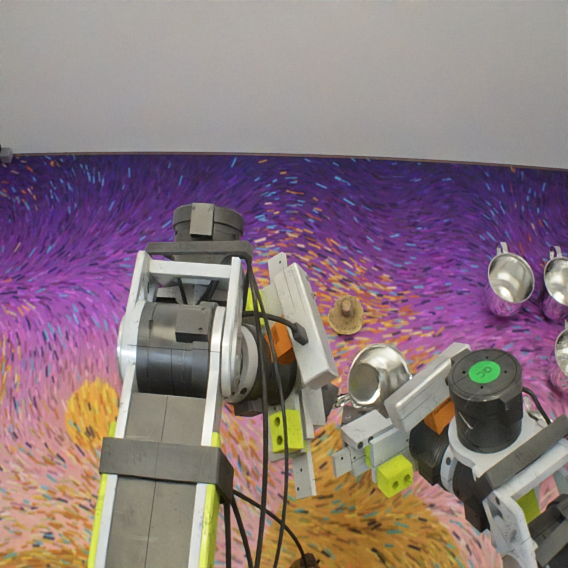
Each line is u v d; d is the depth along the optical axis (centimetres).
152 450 39.2
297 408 58.5
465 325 98.4
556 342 89.8
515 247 105.1
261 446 89.5
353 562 82.3
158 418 40.9
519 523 44.8
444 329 98.1
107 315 98.5
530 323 98.6
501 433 49.9
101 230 105.6
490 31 91.6
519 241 105.7
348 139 110.3
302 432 58.0
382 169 112.0
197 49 96.2
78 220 106.5
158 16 91.5
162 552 36.6
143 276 46.5
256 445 89.6
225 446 89.4
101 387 93.1
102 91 102.5
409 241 105.3
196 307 42.7
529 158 111.8
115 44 95.2
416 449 61.2
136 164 112.0
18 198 108.6
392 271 102.7
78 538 82.9
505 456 49.9
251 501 45.1
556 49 93.0
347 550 83.0
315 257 103.6
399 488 60.4
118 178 110.6
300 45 95.5
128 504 38.0
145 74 99.9
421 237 105.7
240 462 88.4
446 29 92.0
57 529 83.3
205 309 42.7
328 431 90.6
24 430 89.6
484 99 102.0
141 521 37.5
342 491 86.7
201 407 41.3
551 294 93.4
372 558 82.5
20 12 89.7
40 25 91.8
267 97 103.5
